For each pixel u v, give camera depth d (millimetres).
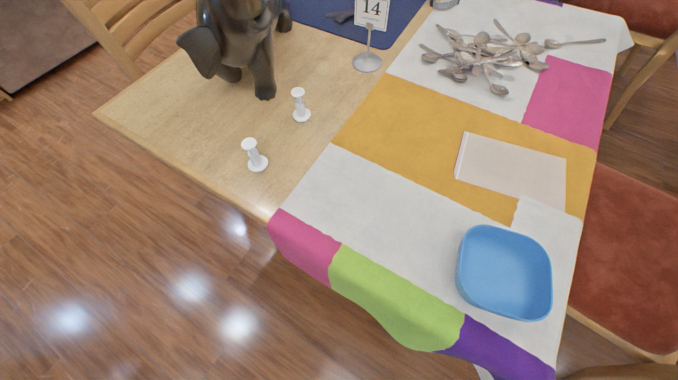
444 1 689
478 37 583
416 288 359
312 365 926
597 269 596
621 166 1276
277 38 632
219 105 533
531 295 337
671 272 590
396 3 685
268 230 417
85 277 1087
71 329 997
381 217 410
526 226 398
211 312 1014
